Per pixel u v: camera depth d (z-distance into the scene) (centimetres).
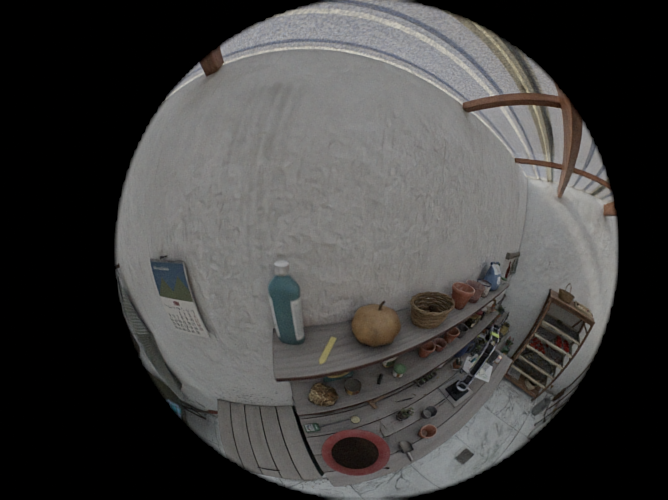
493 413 64.2
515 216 114.2
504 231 101.7
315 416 48.9
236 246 30.4
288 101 24.2
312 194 35.8
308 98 26.0
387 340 37.5
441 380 79.3
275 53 12.3
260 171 28.4
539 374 64.3
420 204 51.0
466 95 38.4
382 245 48.9
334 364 33.0
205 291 27.7
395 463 19.7
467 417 42.0
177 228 19.5
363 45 18.3
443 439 30.9
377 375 55.6
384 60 27.9
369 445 32.0
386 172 42.4
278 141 27.7
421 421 48.4
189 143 14.1
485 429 45.9
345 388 44.9
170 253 19.0
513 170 91.6
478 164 61.6
